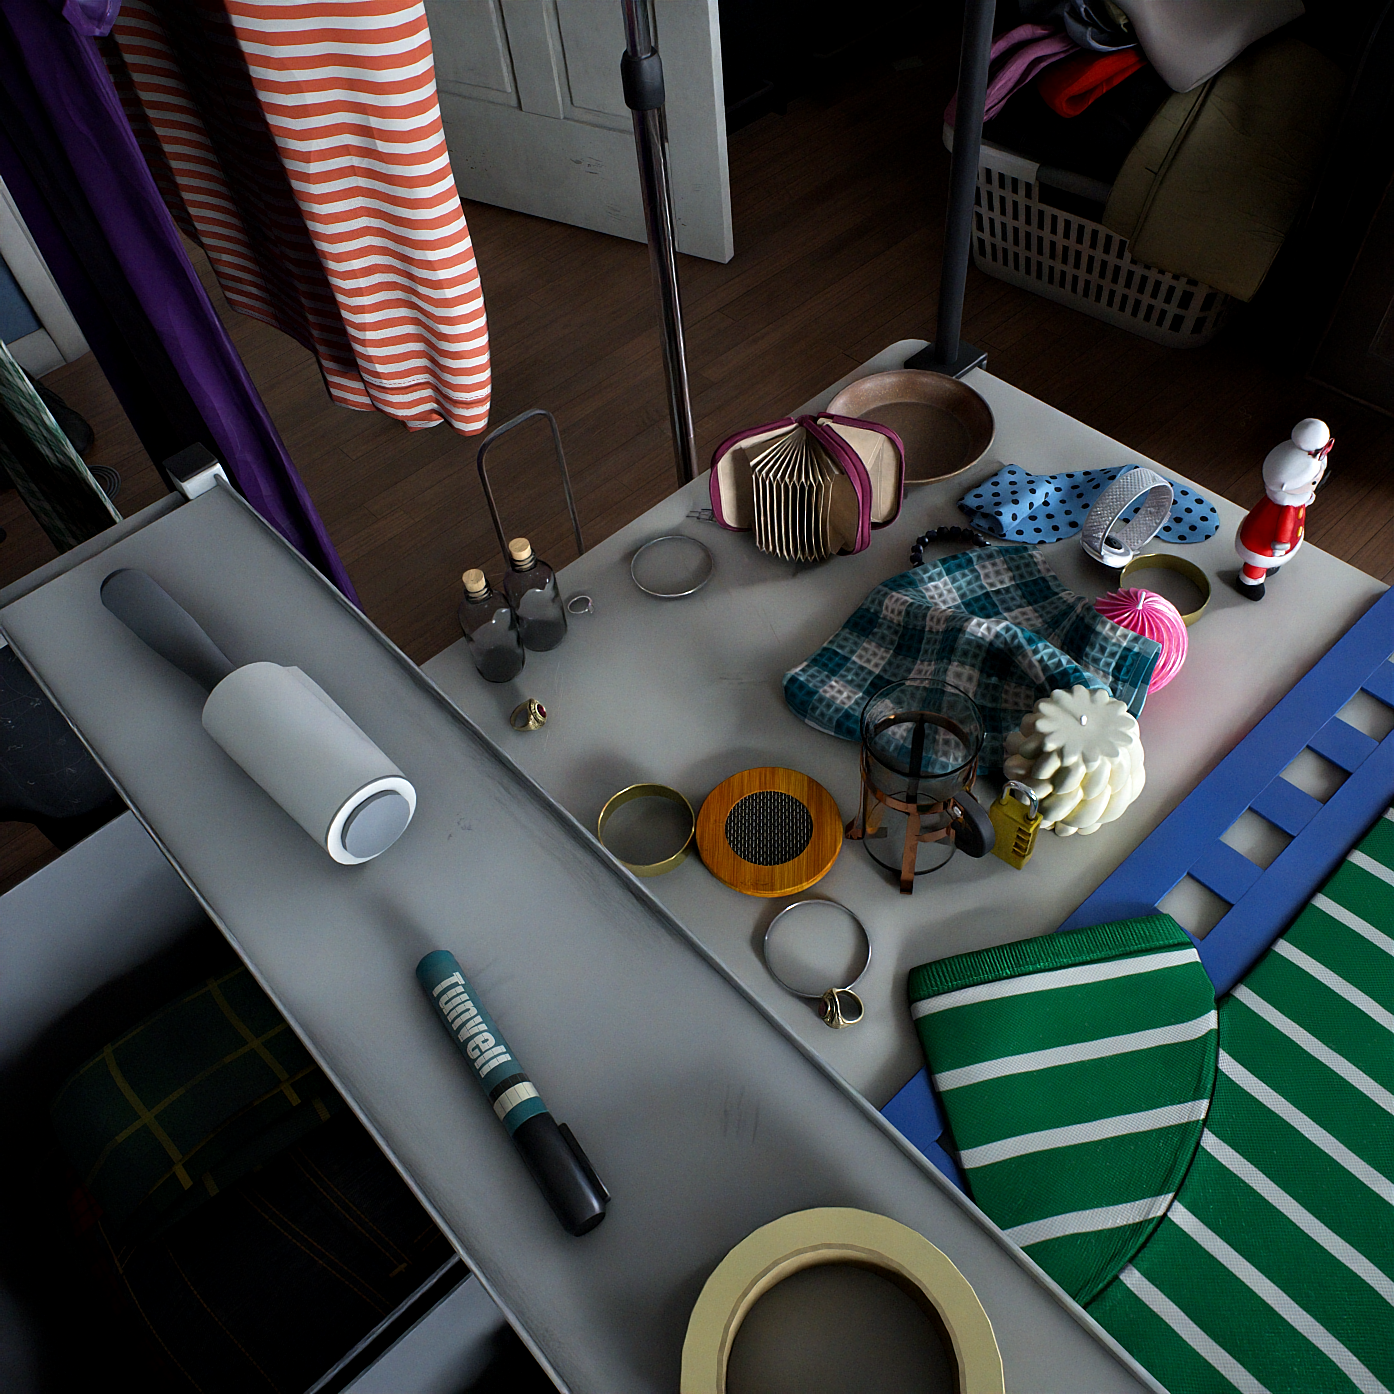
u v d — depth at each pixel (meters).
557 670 0.926
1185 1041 0.702
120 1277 0.750
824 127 2.853
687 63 2.217
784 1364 0.408
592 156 2.486
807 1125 0.456
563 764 0.871
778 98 2.834
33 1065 0.848
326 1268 0.749
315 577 0.651
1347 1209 0.642
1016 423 1.059
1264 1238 0.636
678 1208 0.441
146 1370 0.809
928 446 1.041
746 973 0.761
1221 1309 0.617
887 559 0.971
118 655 0.632
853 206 2.636
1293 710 0.844
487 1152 0.459
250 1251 0.745
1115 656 0.822
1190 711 0.858
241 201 0.960
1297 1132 0.667
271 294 1.045
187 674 0.588
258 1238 0.749
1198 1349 0.606
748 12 2.628
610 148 2.448
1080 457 1.026
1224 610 0.912
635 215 2.544
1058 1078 0.695
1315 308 2.226
